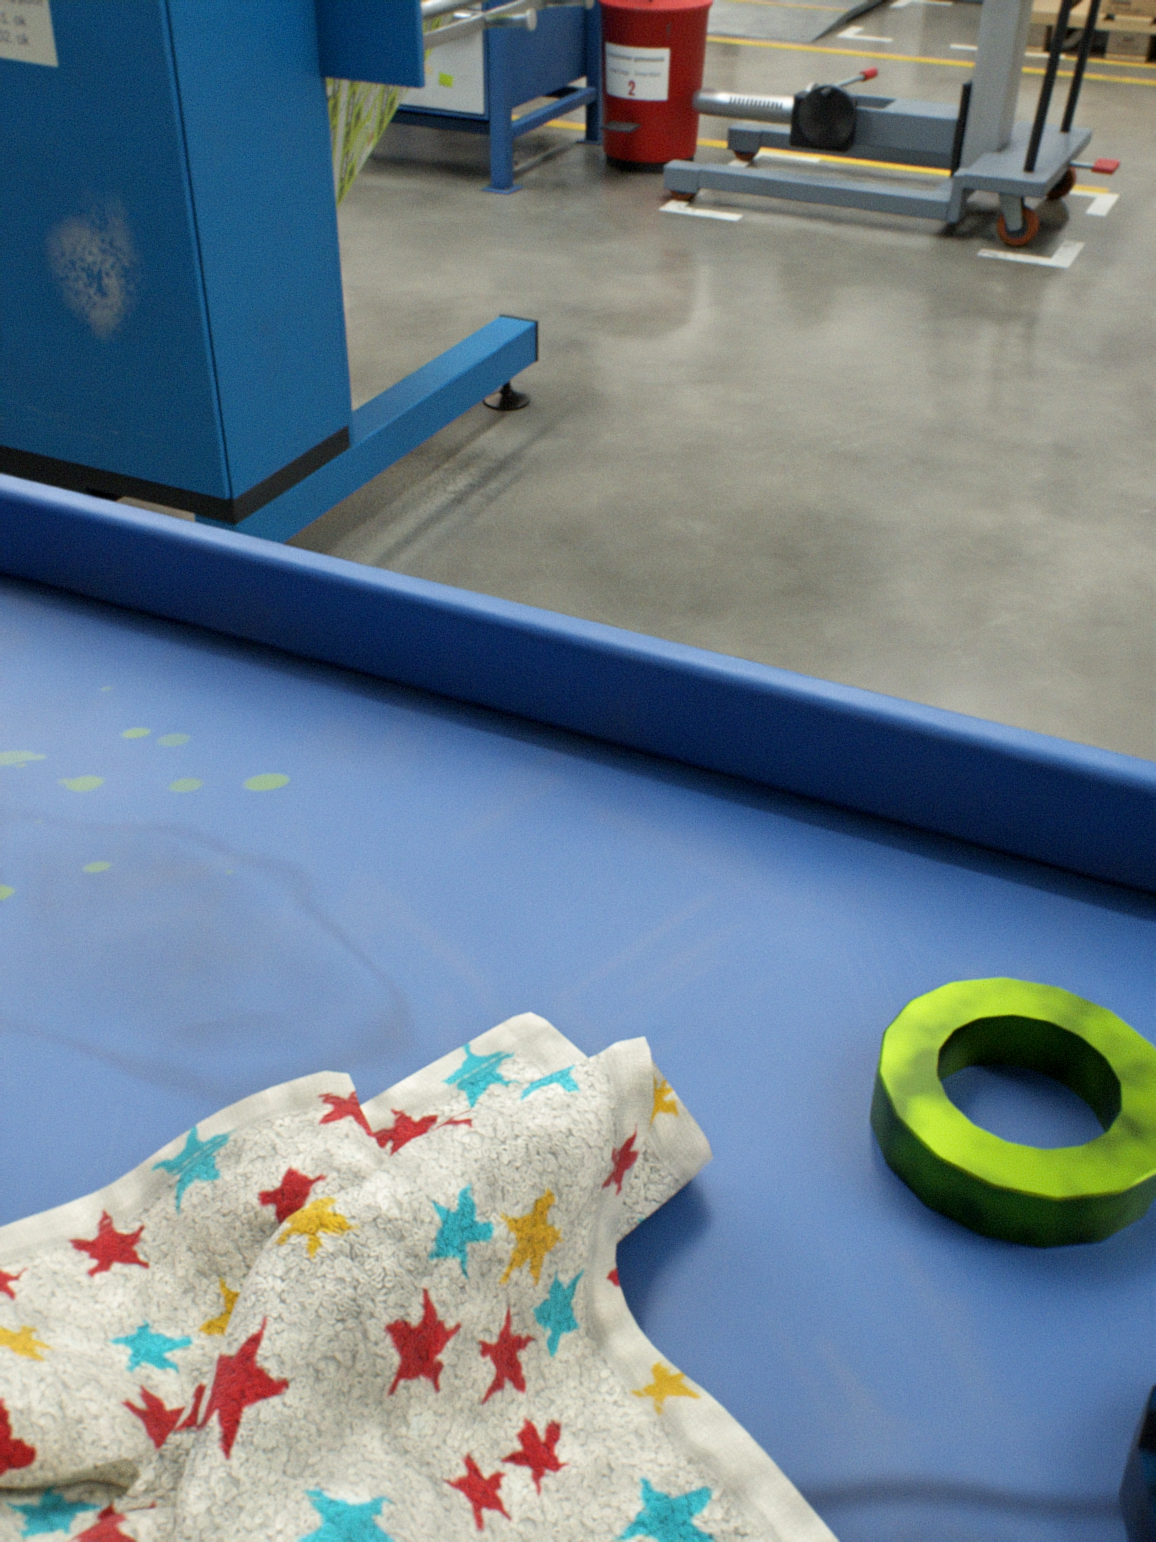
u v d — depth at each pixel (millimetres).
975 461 2787
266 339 2180
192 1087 391
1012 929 442
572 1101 321
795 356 3208
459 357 2781
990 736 451
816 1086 392
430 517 2591
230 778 499
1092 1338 333
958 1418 318
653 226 3951
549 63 4332
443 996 418
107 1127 380
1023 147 3932
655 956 432
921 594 2385
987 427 2913
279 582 541
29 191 2060
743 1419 318
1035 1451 312
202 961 429
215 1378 267
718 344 3263
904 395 3039
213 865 463
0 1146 375
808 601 2365
